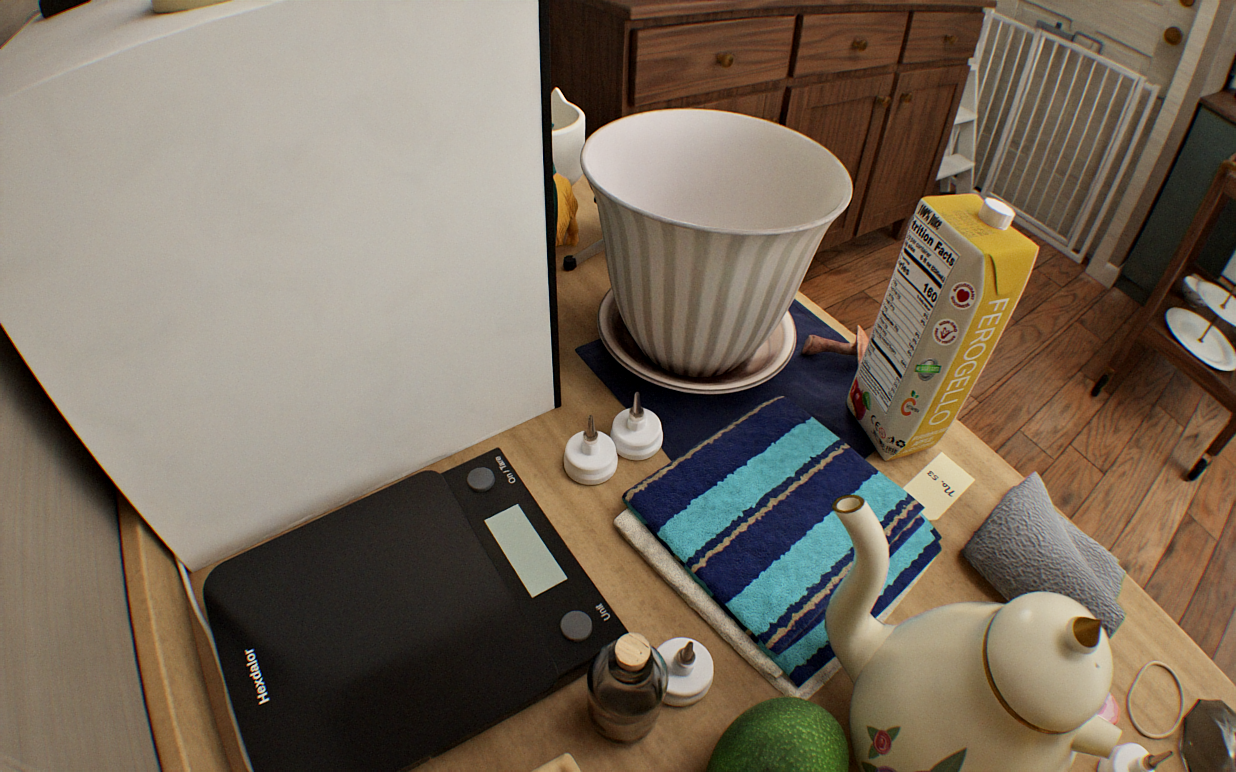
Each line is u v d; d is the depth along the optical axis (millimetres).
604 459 442
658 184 514
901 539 398
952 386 400
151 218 243
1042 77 1988
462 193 334
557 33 1184
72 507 283
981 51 2092
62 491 277
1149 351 1753
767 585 376
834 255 2018
